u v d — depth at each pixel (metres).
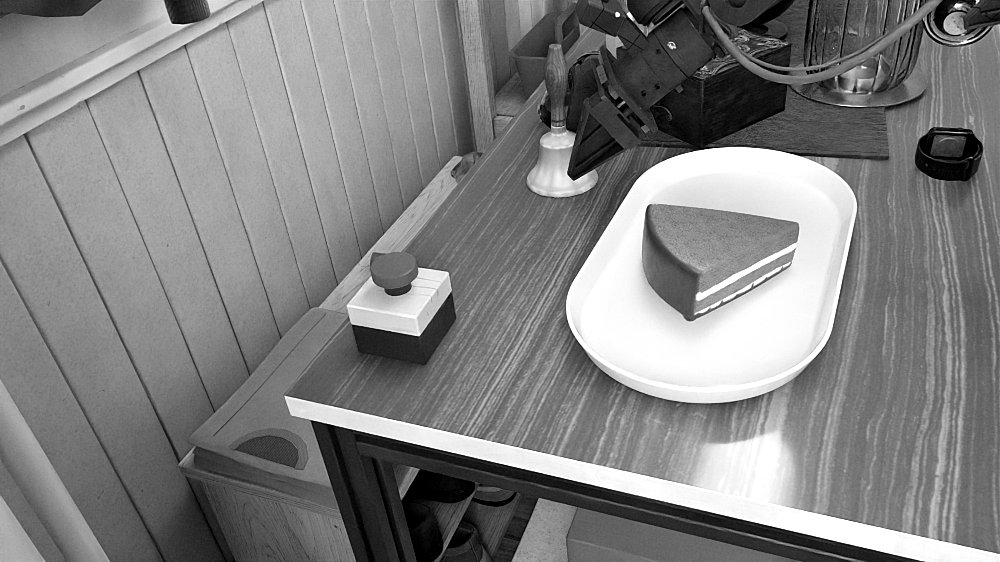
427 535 1.169
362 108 1.496
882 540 0.547
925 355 0.666
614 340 0.710
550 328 0.742
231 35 1.161
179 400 1.163
